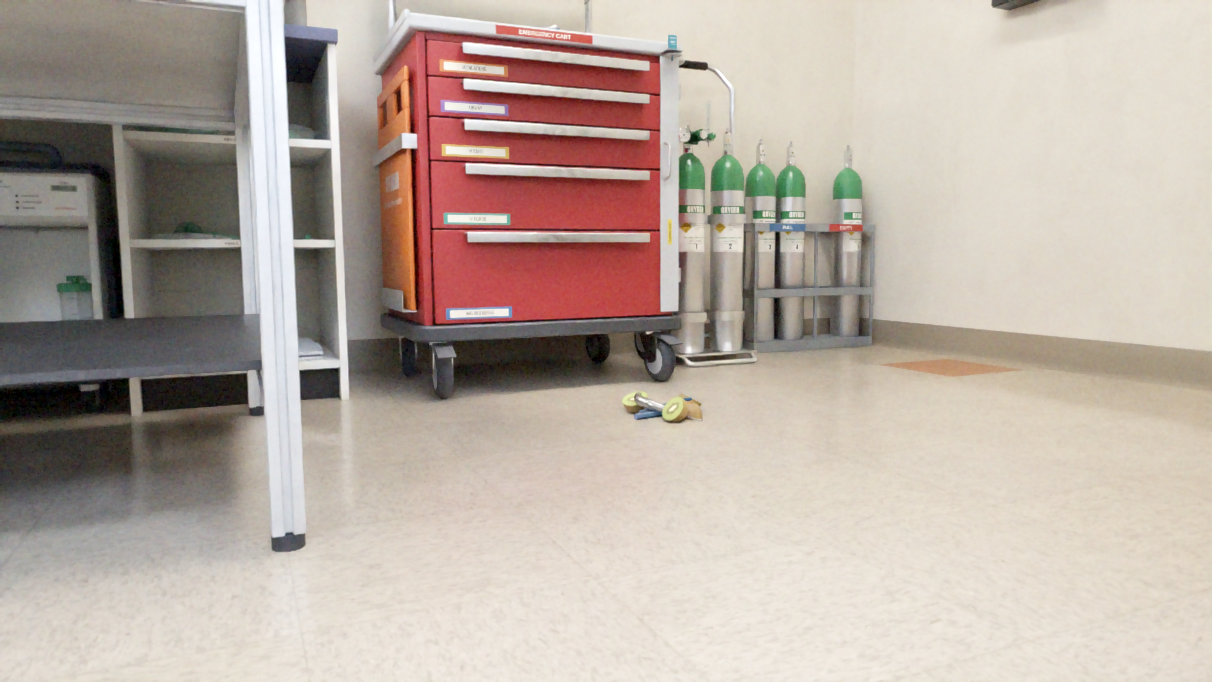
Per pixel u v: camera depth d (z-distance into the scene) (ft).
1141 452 4.754
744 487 4.095
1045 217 8.188
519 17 8.692
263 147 3.076
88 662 2.363
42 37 3.879
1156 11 7.119
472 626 2.576
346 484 4.200
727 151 8.819
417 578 2.964
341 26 7.967
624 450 4.892
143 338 4.180
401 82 6.631
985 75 8.758
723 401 6.508
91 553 3.239
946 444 4.987
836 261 10.340
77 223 5.979
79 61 4.353
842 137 10.598
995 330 8.792
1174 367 7.112
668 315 7.532
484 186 6.646
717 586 2.873
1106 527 3.461
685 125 9.630
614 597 2.787
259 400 6.073
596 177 6.927
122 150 5.896
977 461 4.574
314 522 3.600
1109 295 7.624
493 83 6.491
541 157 6.826
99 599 2.800
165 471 4.483
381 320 7.991
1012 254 8.557
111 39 3.923
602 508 3.771
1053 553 3.166
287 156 3.114
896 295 10.096
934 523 3.528
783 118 10.194
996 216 8.715
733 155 9.176
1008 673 2.264
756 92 9.998
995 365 8.485
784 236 9.893
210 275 7.679
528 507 3.793
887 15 10.013
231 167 7.674
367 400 6.668
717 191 8.777
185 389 6.346
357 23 8.026
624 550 3.231
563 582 2.918
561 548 3.258
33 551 3.266
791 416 5.885
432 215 6.510
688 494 3.982
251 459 4.737
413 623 2.600
